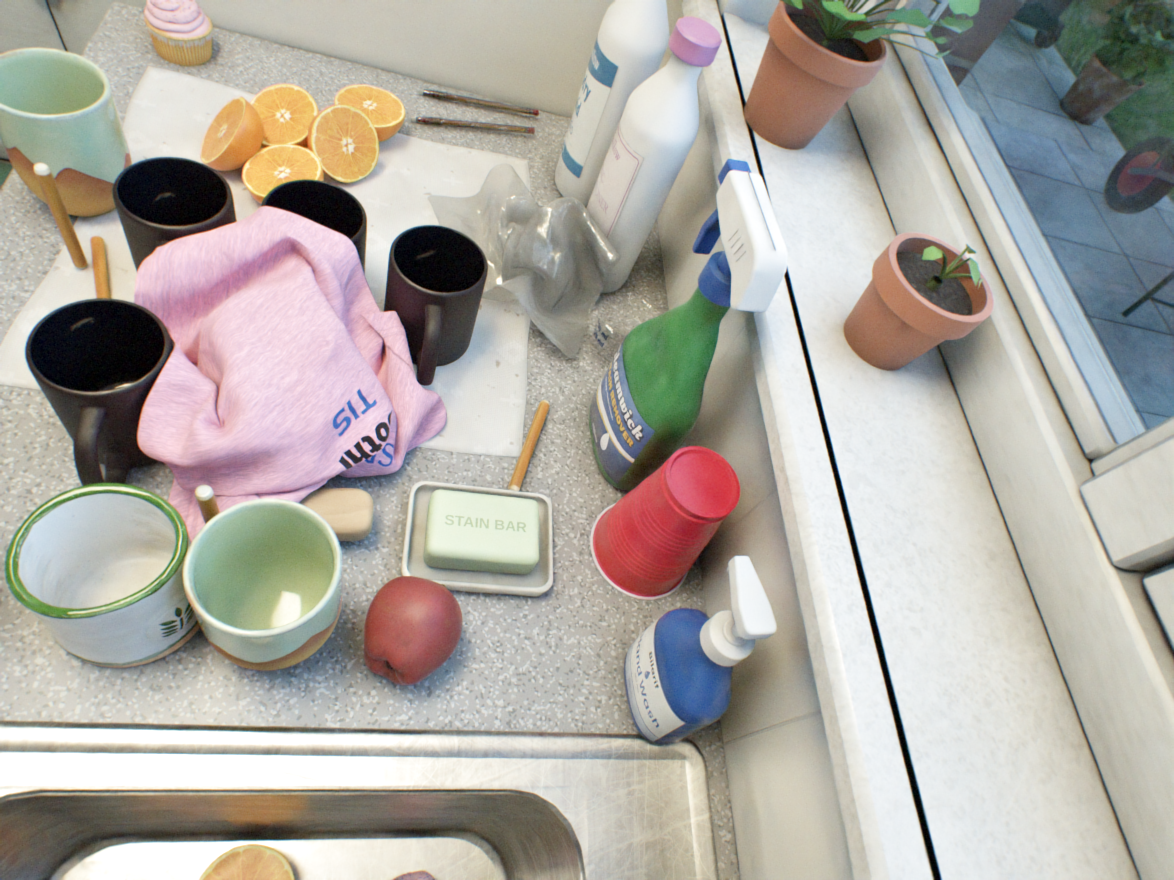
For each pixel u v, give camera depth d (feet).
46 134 1.711
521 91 2.817
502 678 1.673
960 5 1.662
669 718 1.534
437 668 1.531
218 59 2.478
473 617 1.728
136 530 1.466
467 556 1.686
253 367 1.524
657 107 1.898
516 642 1.727
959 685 1.284
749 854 1.570
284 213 1.761
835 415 1.552
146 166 1.761
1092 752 1.296
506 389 2.105
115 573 1.523
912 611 1.339
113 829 1.690
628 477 1.961
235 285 1.751
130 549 1.540
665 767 1.669
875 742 1.177
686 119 1.919
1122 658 1.254
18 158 1.778
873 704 1.213
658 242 2.665
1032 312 1.595
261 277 1.743
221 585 1.508
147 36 2.434
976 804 1.173
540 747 1.606
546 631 1.763
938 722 1.232
